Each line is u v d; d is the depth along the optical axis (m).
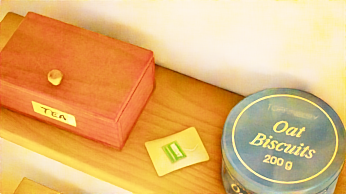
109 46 0.923
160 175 0.904
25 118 0.954
